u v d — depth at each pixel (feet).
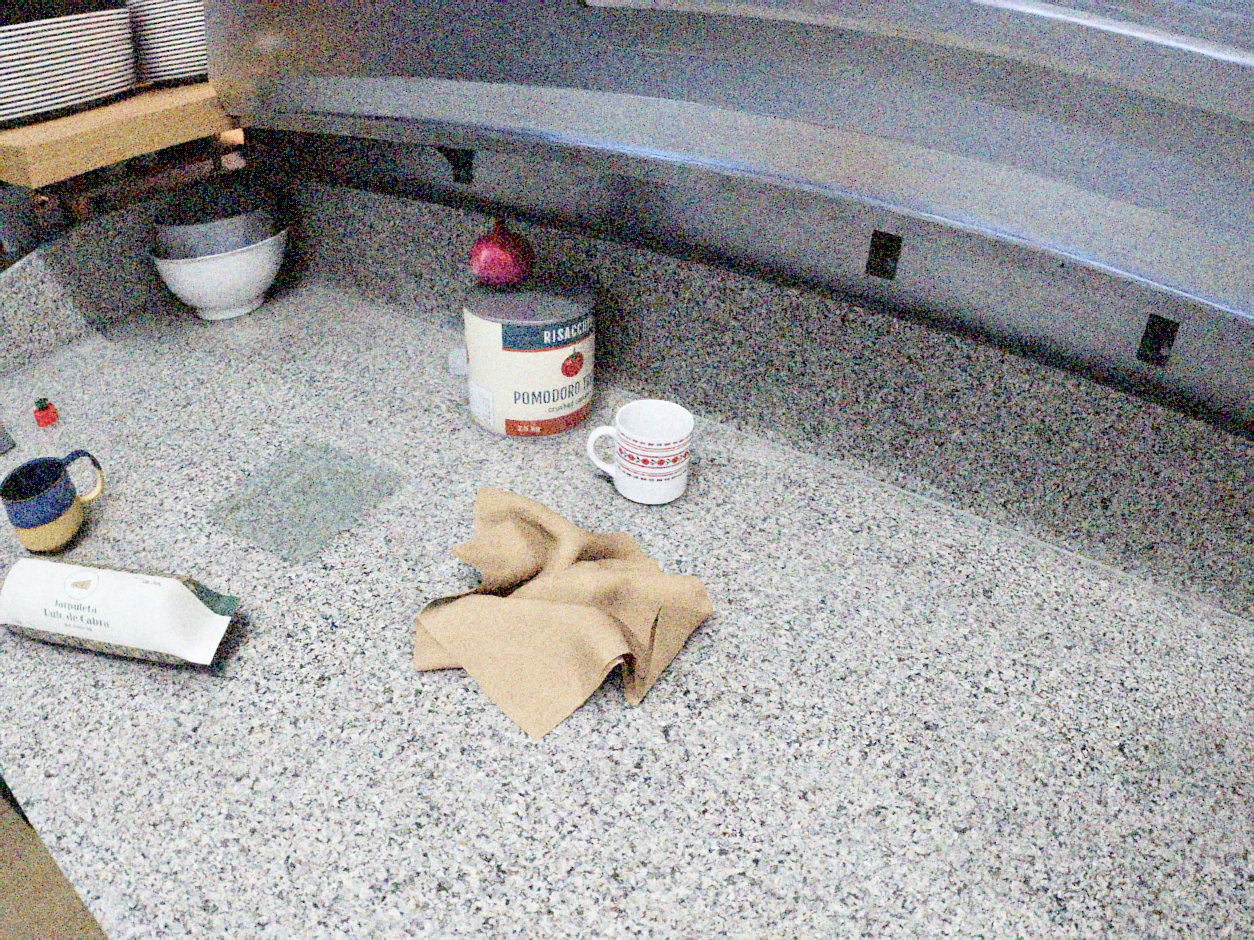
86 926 3.391
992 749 1.814
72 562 1.874
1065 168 1.345
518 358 2.769
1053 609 2.262
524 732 1.847
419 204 3.476
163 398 3.133
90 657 1.878
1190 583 2.260
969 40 1.262
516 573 2.144
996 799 1.682
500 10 1.878
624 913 1.452
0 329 3.161
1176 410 2.082
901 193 1.626
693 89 1.714
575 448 2.934
